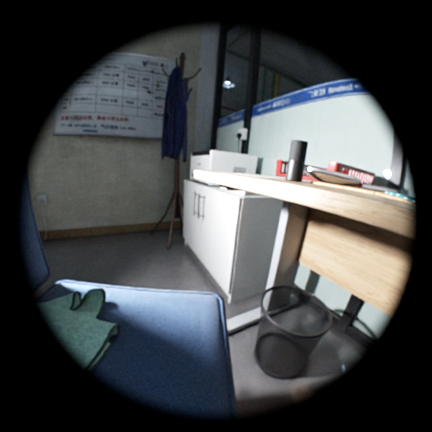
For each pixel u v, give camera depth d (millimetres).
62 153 1369
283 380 589
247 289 1025
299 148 317
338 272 680
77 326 249
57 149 1338
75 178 1482
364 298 585
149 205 1881
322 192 202
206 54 1651
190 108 1769
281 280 863
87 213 1616
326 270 729
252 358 683
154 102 1586
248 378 600
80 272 1116
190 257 1470
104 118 1437
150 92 1536
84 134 1402
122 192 1717
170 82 1253
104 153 1539
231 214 871
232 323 814
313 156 957
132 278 1134
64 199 1484
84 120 1365
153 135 1679
